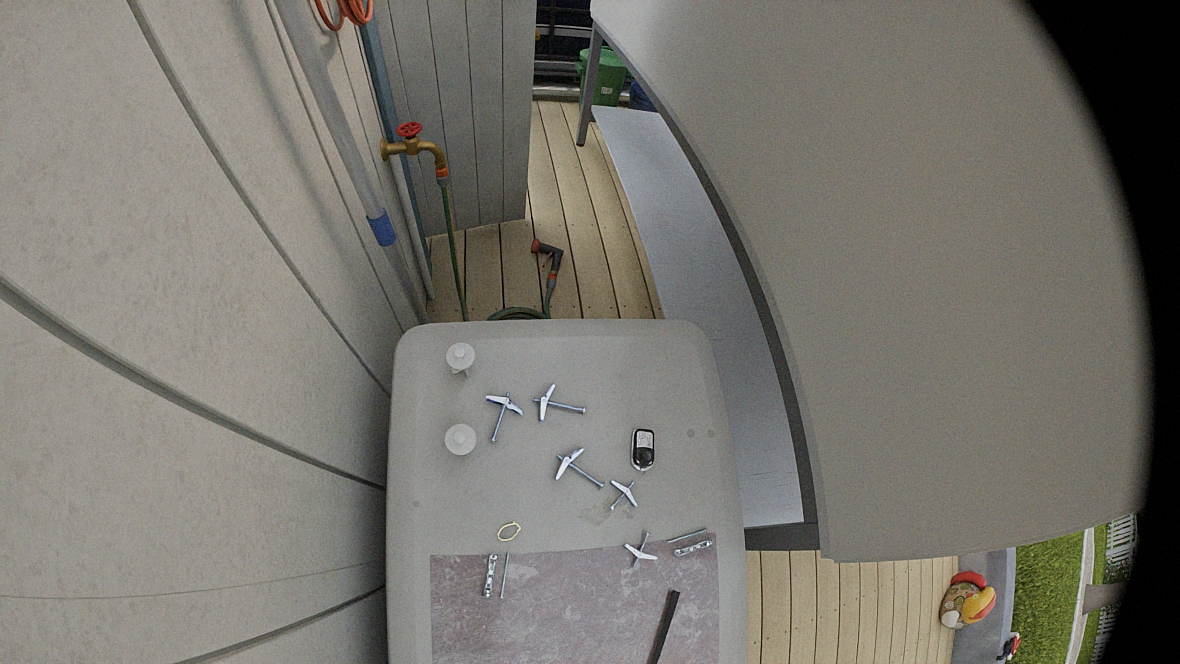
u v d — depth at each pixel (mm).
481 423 547
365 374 664
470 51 740
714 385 561
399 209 905
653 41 628
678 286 1034
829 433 360
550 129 1680
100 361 154
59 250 107
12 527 74
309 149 401
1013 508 86
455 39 698
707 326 984
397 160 755
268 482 339
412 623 452
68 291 118
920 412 215
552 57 2023
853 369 316
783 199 399
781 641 843
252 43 227
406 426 552
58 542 102
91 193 120
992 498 113
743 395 908
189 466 228
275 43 264
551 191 1494
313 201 433
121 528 153
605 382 563
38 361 101
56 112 72
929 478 196
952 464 168
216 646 212
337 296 535
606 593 456
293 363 405
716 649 412
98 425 145
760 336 971
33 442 97
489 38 710
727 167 518
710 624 427
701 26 433
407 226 1015
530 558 478
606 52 1368
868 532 273
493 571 465
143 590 158
